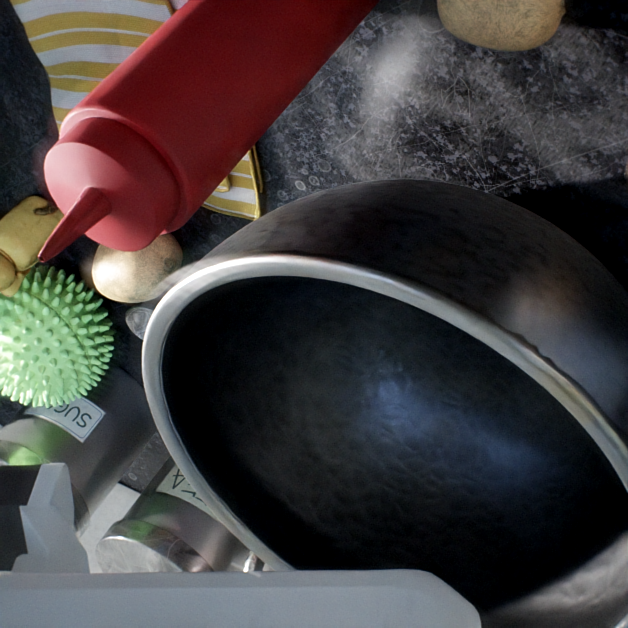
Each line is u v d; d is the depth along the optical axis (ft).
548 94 1.744
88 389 2.534
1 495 0.872
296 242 1.594
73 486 2.589
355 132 1.966
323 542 2.167
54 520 0.843
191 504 2.579
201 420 2.072
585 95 1.716
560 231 1.719
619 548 1.944
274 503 2.159
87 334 2.487
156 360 1.870
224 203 2.202
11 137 2.402
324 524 2.183
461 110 1.836
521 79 1.750
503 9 1.541
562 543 2.057
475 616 0.720
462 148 1.883
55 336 2.443
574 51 1.679
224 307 2.023
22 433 2.623
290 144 2.052
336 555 2.160
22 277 2.444
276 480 2.173
